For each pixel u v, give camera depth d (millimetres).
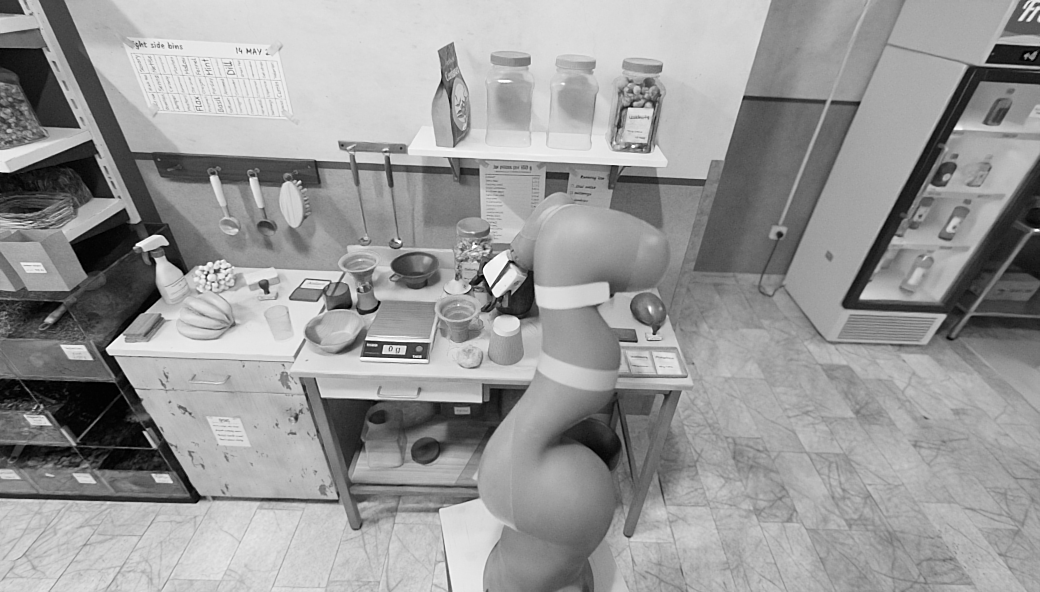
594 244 704
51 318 1392
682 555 1739
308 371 1248
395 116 1399
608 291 734
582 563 840
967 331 2947
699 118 1402
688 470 2034
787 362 2629
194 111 1389
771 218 2980
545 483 746
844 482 2024
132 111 1391
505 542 905
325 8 1240
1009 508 1961
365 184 1521
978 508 1955
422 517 1807
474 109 1387
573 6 1238
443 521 1122
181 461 1637
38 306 1466
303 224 1604
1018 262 3166
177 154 1449
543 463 761
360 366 1270
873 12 2333
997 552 1807
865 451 2162
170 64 1317
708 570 1700
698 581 1668
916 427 2293
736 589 1653
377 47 1293
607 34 1275
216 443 1580
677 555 1741
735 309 3016
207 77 1336
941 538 1841
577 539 753
